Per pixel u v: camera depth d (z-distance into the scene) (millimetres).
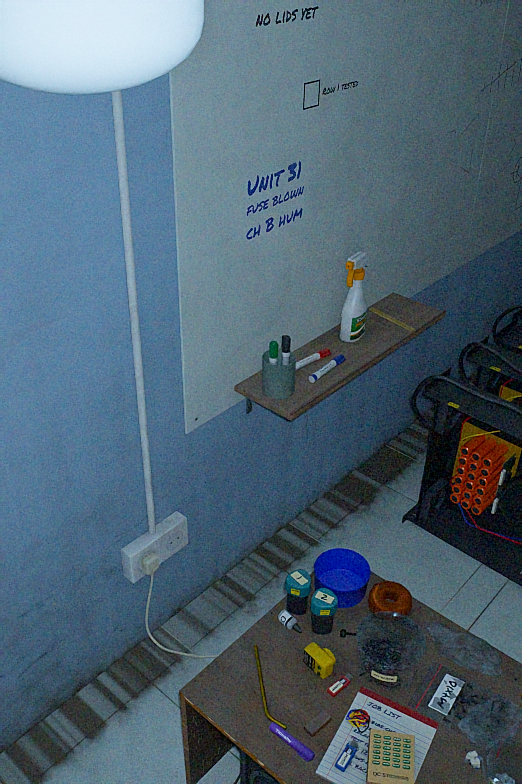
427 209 2207
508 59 2233
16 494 1425
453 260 2476
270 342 1711
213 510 1969
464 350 2266
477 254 2605
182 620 2008
